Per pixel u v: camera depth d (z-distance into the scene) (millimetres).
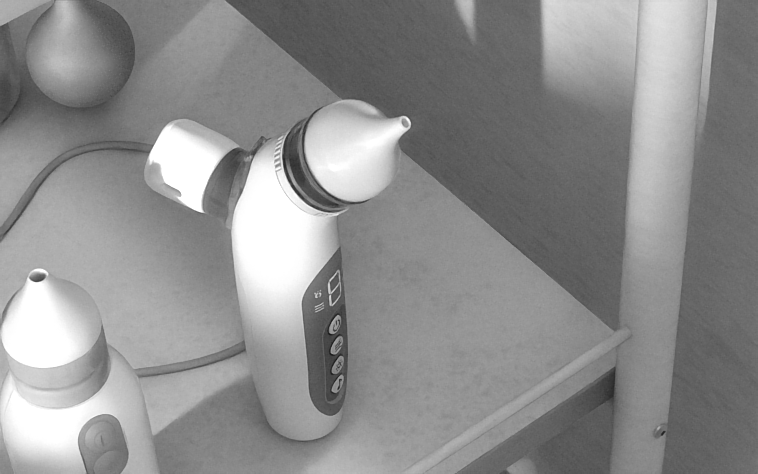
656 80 694
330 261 743
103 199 926
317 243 729
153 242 904
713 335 926
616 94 896
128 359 854
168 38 1008
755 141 824
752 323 893
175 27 1014
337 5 1087
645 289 772
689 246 906
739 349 913
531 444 828
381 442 815
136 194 927
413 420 823
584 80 913
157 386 842
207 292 880
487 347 850
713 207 874
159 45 1005
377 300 872
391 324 862
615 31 872
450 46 1004
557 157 968
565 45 912
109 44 940
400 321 863
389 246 895
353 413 827
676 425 997
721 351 927
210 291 881
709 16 808
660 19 674
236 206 729
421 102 1060
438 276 881
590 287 1003
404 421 823
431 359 846
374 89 1100
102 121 965
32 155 950
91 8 939
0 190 934
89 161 945
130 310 874
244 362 850
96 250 902
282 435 816
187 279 886
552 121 955
